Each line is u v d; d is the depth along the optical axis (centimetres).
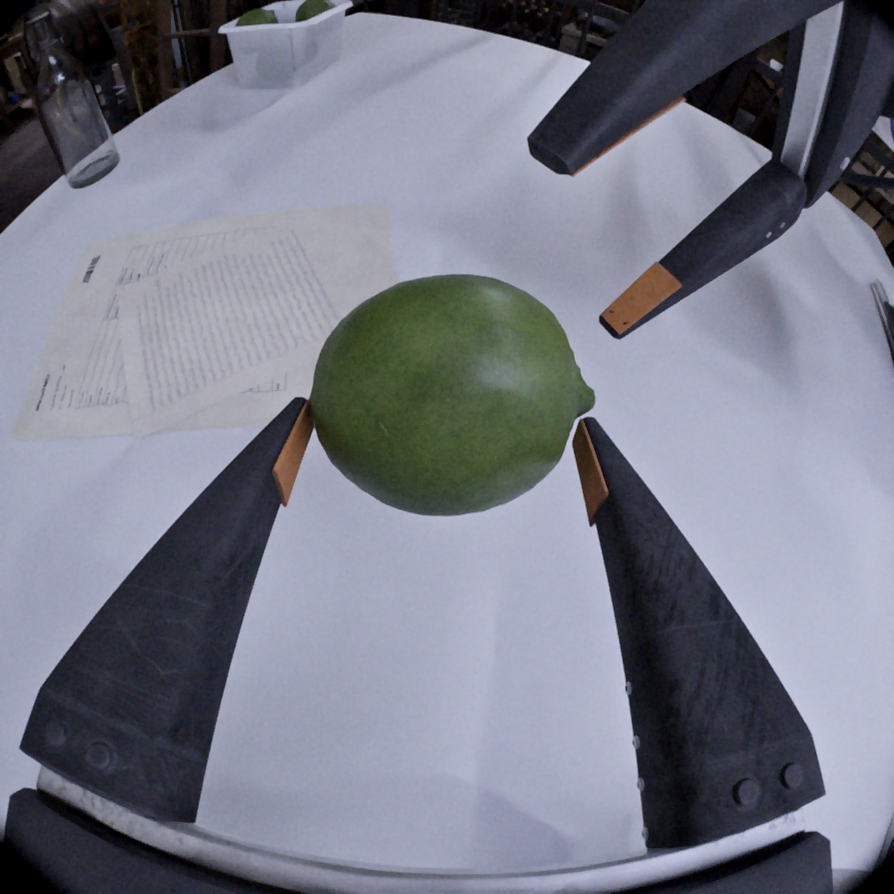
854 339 39.1
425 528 23.7
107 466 22.2
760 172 11.5
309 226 32.2
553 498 25.4
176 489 22.4
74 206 31.8
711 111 91.3
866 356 38.3
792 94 8.4
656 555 7.8
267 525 8.9
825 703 21.0
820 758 19.1
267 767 17.1
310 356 27.1
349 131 39.9
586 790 18.3
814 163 10.0
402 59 52.4
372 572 22.3
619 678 21.3
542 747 19.3
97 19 123.2
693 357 31.9
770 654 22.5
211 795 15.7
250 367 26.2
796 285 40.6
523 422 8.5
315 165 36.4
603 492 9.3
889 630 23.8
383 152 38.4
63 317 26.0
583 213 37.8
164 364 25.5
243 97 43.1
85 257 28.8
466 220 34.8
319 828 16.0
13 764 12.7
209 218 31.9
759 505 27.1
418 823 16.8
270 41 37.4
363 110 42.5
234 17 127.6
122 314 26.6
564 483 25.9
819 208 55.8
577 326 31.2
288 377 26.3
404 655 20.7
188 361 25.8
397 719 19.2
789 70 7.7
